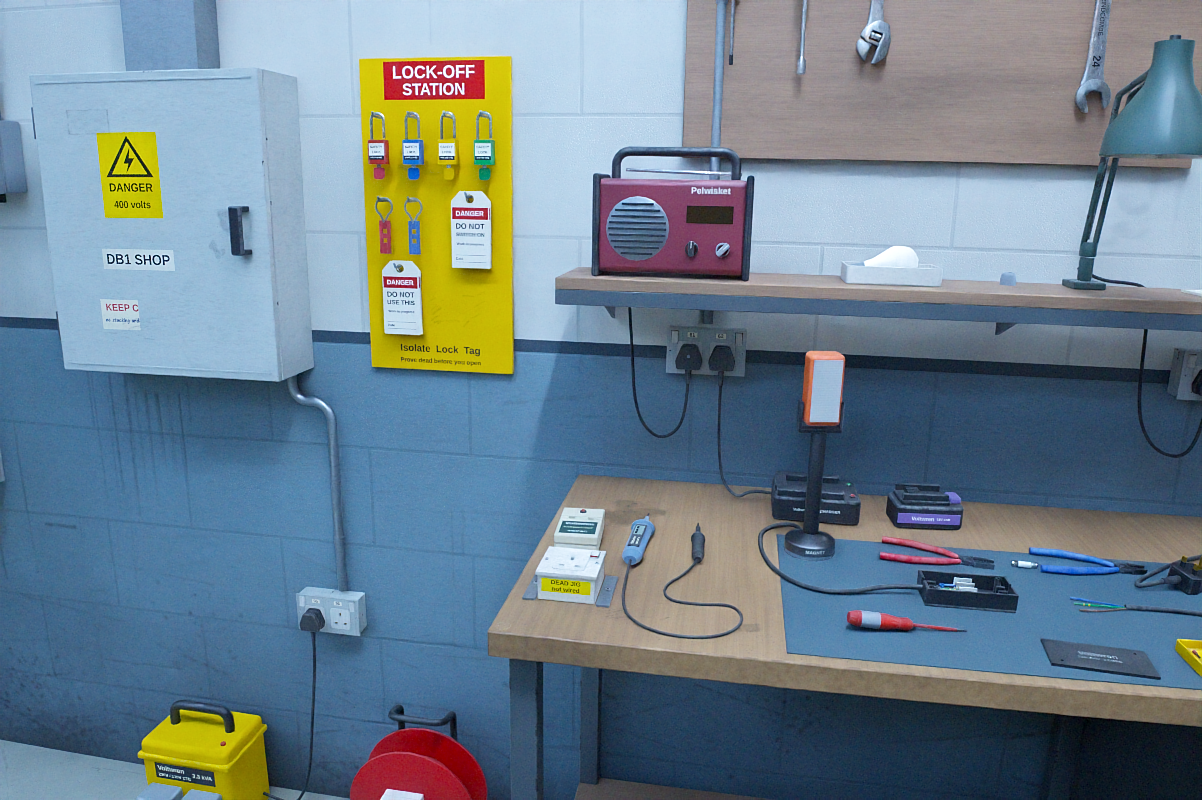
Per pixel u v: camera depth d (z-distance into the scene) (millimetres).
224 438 1836
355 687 1930
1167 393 1479
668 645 1067
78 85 1553
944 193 1469
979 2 1372
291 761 2016
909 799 1754
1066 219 1443
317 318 1731
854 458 1606
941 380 1544
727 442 1642
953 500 1447
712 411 1632
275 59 1619
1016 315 1272
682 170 1437
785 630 1103
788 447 1623
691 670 1057
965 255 1486
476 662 1857
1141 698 965
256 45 1619
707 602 1180
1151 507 1530
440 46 1560
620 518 1477
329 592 1861
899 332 1537
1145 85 1110
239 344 1619
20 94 1731
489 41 1542
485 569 1799
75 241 1630
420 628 1862
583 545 1318
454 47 1556
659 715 1809
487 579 1804
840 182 1495
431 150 1596
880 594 1204
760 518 1485
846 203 1501
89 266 1638
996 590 1183
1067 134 1395
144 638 2007
